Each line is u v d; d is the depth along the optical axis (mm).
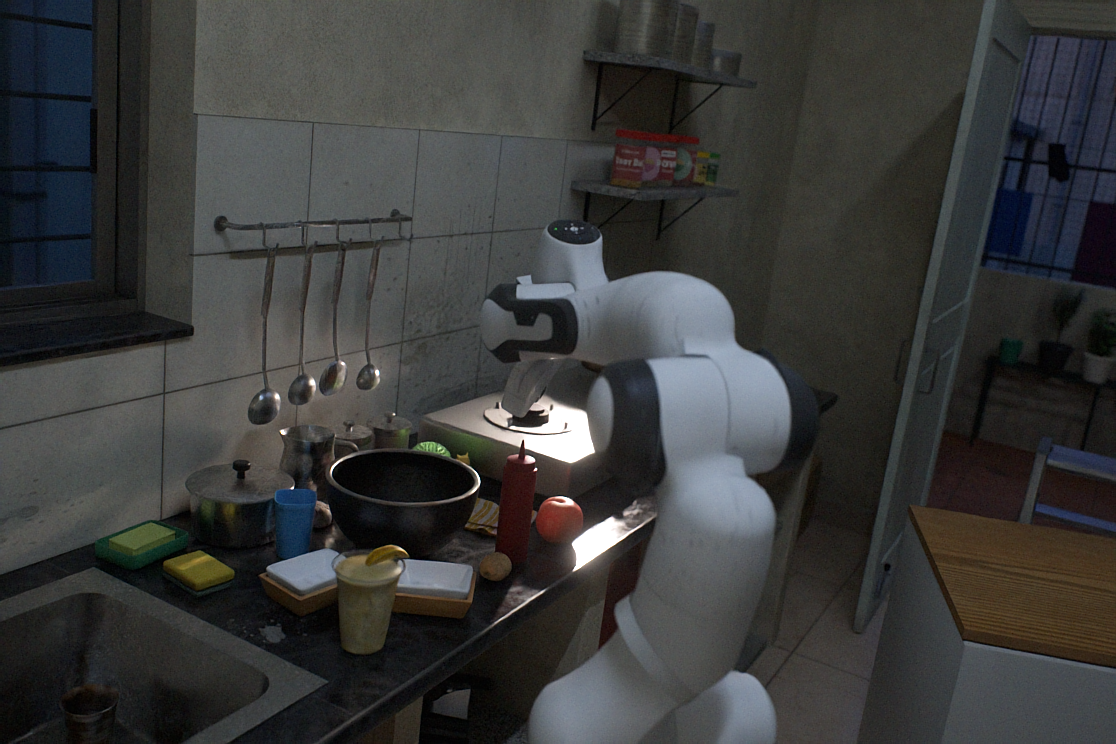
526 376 1391
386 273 2039
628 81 2771
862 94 3999
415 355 2187
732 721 986
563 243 1279
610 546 1793
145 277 1673
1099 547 2238
